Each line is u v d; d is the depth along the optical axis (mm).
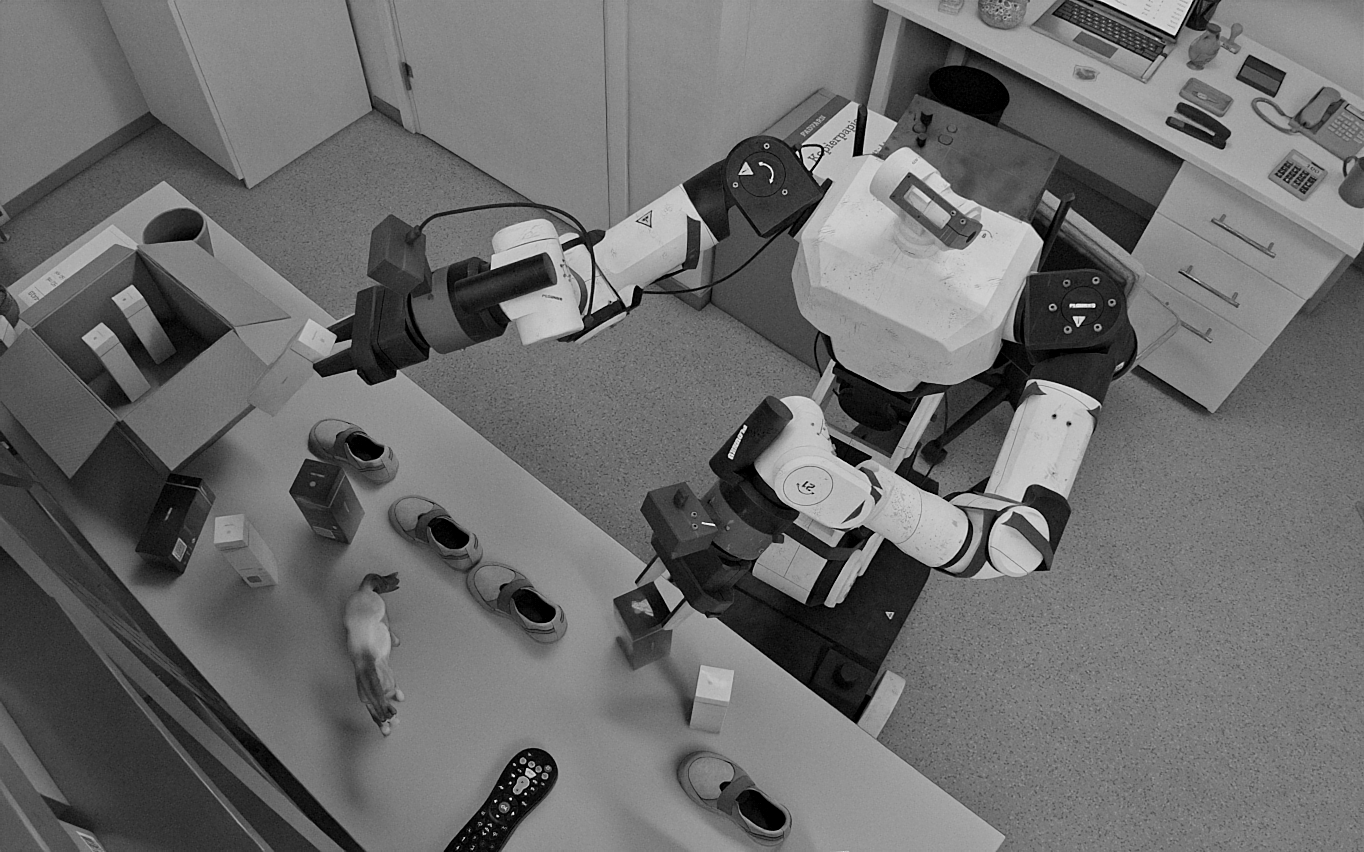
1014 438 1055
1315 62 2213
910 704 2060
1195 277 2171
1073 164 2969
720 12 1861
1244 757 1982
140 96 2996
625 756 1115
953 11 2228
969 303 1052
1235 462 2414
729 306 2617
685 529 925
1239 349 2250
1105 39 2191
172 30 2414
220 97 2623
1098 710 2049
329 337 1017
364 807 1074
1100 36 2197
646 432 2436
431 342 965
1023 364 1942
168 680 1081
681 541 915
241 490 1301
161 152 3023
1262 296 2107
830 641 1942
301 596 1217
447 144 2981
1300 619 2165
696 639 1197
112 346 1284
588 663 1177
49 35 2608
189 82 2592
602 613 1214
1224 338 2262
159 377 1400
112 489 1297
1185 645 2132
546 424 2444
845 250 1097
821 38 2259
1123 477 2383
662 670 1174
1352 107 2058
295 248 2774
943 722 2038
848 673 1842
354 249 2771
